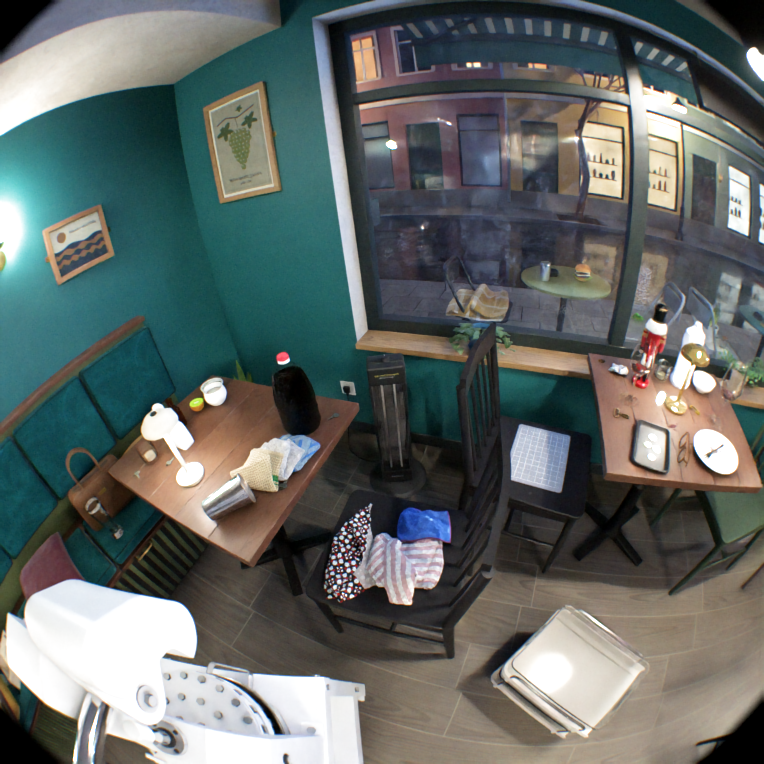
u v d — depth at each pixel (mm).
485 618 1114
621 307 1236
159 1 363
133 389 1395
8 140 447
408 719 811
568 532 1028
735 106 365
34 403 948
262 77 1080
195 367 1854
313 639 1109
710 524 815
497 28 1259
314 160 1262
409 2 771
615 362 1147
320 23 907
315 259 1547
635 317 1966
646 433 835
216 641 1079
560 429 1300
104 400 1249
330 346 1818
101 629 176
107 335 1287
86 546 964
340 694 688
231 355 2118
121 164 1125
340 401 1140
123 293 1344
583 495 1027
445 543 976
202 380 1917
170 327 1648
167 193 1431
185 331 1748
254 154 1318
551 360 1420
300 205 1410
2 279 728
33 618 143
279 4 812
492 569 527
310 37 915
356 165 1342
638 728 458
